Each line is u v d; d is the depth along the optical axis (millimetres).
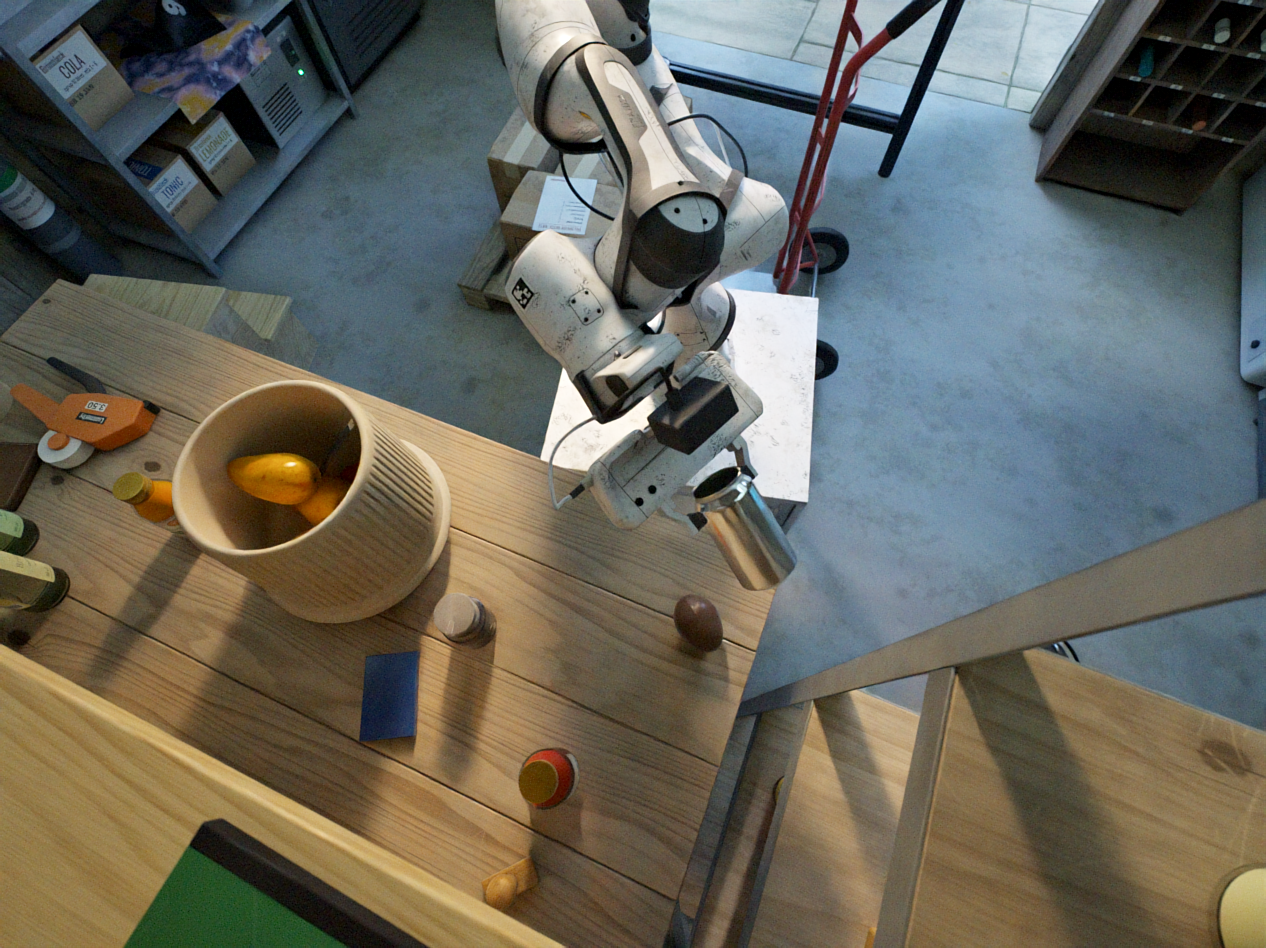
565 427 1100
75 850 333
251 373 1020
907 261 2166
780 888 668
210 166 2193
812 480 1832
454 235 2288
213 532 701
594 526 889
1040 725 384
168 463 955
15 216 1910
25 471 938
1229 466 1807
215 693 810
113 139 1820
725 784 1417
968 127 2437
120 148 1802
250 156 2323
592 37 602
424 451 949
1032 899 347
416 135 2524
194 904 307
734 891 983
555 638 825
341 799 753
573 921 694
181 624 850
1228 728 380
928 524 1764
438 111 2582
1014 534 1743
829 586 1699
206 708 803
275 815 337
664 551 870
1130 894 346
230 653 831
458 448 949
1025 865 354
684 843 722
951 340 2022
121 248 2316
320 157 2488
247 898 308
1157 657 1595
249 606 857
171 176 2079
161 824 337
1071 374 1954
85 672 827
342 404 722
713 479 637
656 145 556
